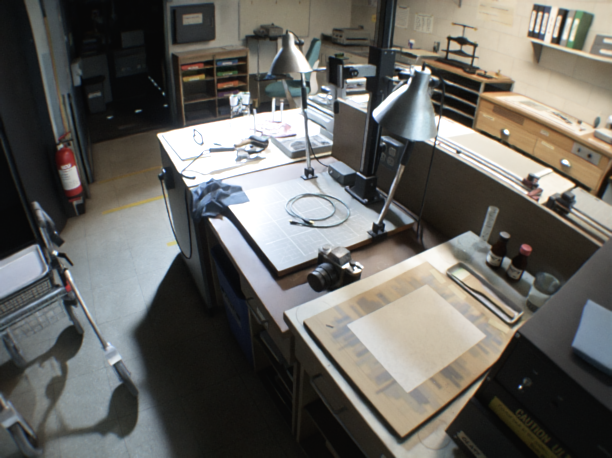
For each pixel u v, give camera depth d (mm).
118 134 4060
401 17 3909
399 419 605
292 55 1212
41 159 2146
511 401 445
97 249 2321
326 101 2041
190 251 1752
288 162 1652
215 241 1621
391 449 567
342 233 1178
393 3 973
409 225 1245
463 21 3219
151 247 2371
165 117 4546
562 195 1112
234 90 4116
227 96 4102
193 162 1574
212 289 1817
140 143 3828
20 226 2479
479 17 3035
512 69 2951
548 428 392
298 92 3644
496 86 3174
